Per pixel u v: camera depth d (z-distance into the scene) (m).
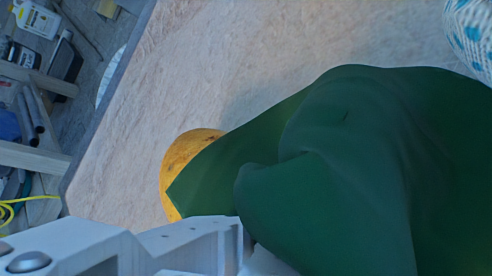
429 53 0.165
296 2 0.231
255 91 0.237
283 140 0.113
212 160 0.171
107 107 0.396
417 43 0.170
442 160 0.142
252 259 0.102
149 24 0.368
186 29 0.317
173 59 0.320
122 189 0.325
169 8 0.347
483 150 0.141
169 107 0.305
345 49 0.197
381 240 0.082
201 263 0.117
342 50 0.198
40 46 3.303
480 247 0.134
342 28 0.202
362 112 0.116
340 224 0.077
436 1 0.170
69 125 2.384
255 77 0.241
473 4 0.089
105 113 0.389
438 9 0.168
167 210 0.182
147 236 0.113
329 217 0.077
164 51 0.334
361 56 0.189
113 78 0.403
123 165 0.335
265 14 0.249
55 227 0.090
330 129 0.104
